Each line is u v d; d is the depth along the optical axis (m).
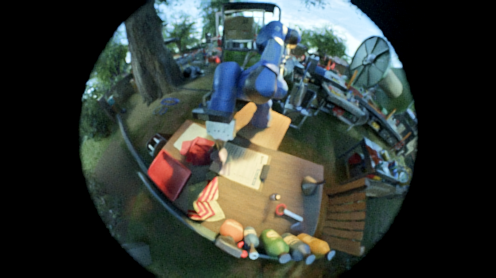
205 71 4.056
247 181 0.483
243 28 1.338
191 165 0.517
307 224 0.330
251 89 0.233
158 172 0.453
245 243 0.204
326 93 1.746
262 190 0.461
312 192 0.412
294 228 0.327
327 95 1.662
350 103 1.447
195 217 0.330
